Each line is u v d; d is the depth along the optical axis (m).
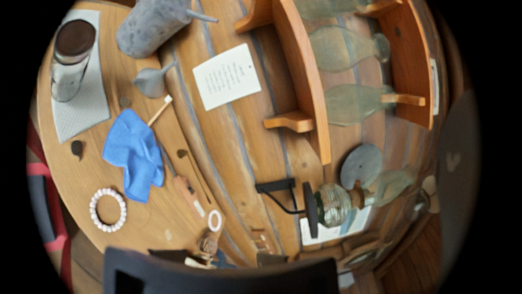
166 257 0.055
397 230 0.484
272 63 0.287
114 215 0.133
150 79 0.237
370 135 0.309
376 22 0.157
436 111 0.165
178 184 0.309
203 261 0.314
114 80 0.156
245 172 0.432
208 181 0.469
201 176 0.440
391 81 0.226
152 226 0.210
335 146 0.345
